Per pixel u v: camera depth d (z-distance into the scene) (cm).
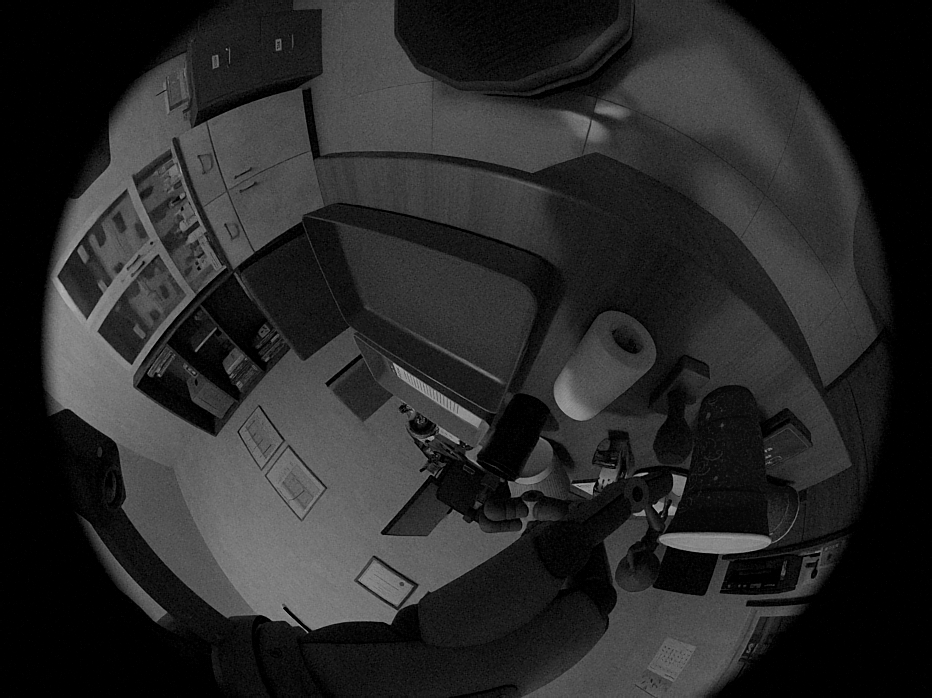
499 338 21.8
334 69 54.2
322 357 172.9
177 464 89.3
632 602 73.9
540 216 12.1
